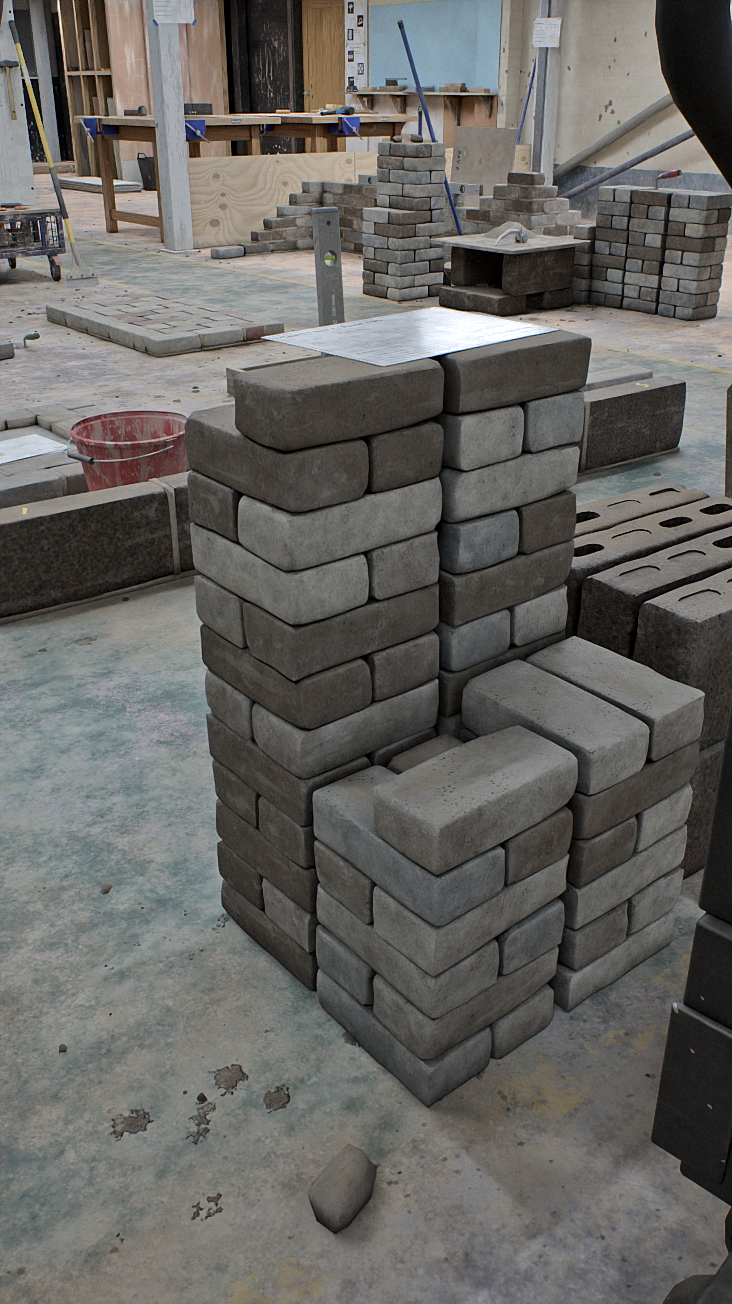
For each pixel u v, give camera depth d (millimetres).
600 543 1696
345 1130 1260
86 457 2792
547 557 1439
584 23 9450
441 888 1150
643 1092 1308
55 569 2467
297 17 12274
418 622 1335
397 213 5939
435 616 1350
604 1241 1139
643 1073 1333
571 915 1351
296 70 12486
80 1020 1408
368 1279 1102
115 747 1989
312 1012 1420
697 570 1602
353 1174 1162
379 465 1206
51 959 1506
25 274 6996
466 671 1419
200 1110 1284
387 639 1311
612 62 9348
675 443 3587
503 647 1445
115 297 5791
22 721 2070
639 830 1377
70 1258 1122
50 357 4853
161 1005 1431
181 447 2877
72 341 5159
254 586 1256
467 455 1283
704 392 4310
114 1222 1157
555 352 1316
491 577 1381
